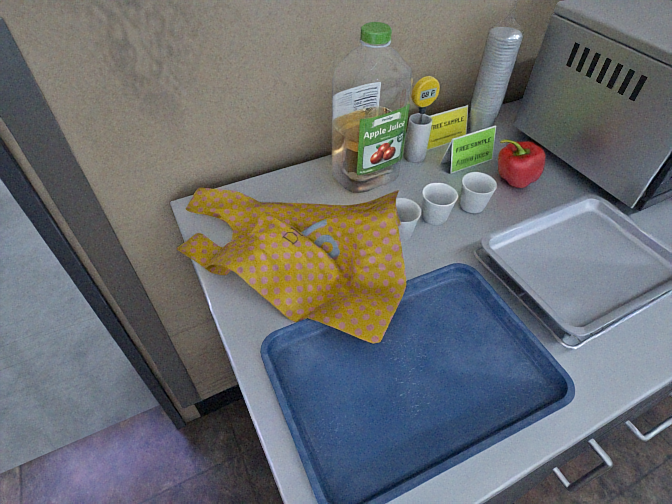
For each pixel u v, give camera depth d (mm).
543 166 793
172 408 1297
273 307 637
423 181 835
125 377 1522
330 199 798
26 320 1675
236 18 659
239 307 637
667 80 646
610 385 560
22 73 581
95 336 1630
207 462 1338
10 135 626
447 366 573
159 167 766
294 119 827
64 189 713
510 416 529
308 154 900
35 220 715
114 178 742
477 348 591
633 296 631
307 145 883
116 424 1413
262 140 826
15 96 595
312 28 724
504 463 496
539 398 545
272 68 739
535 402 541
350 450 501
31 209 700
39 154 659
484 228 751
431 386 554
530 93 872
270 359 563
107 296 909
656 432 811
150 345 1073
